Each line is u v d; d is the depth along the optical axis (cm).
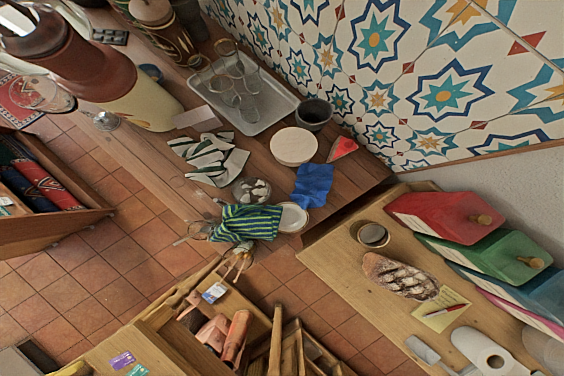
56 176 124.1
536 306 28.2
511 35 14.5
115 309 129.0
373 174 44.6
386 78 25.4
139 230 132.2
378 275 34.9
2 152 122.1
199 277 93.7
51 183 116.3
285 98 45.4
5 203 86.1
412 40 19.5
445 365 39.8
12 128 124.2
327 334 128.7
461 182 32.5
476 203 28.4
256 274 130.8
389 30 20.3
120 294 129.6
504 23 14.3
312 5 24.3
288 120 45.2
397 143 34.9
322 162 44.7
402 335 42.4
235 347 88.3
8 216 81.2
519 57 15.2
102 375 53.0
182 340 62.7
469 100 20.3
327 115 38.5
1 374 108.0
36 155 124.8
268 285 130.4
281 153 37.7
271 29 33.9
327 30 25.7
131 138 44.8
